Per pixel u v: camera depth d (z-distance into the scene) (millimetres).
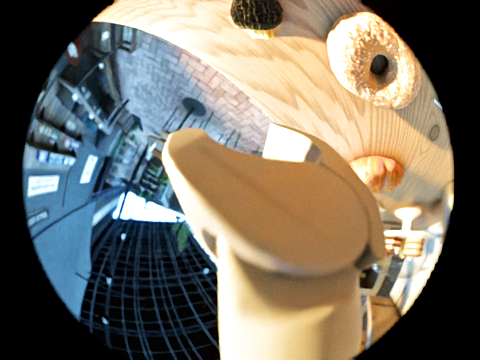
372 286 461
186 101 1484
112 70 876
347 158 161
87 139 1427
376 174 103
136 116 2386
